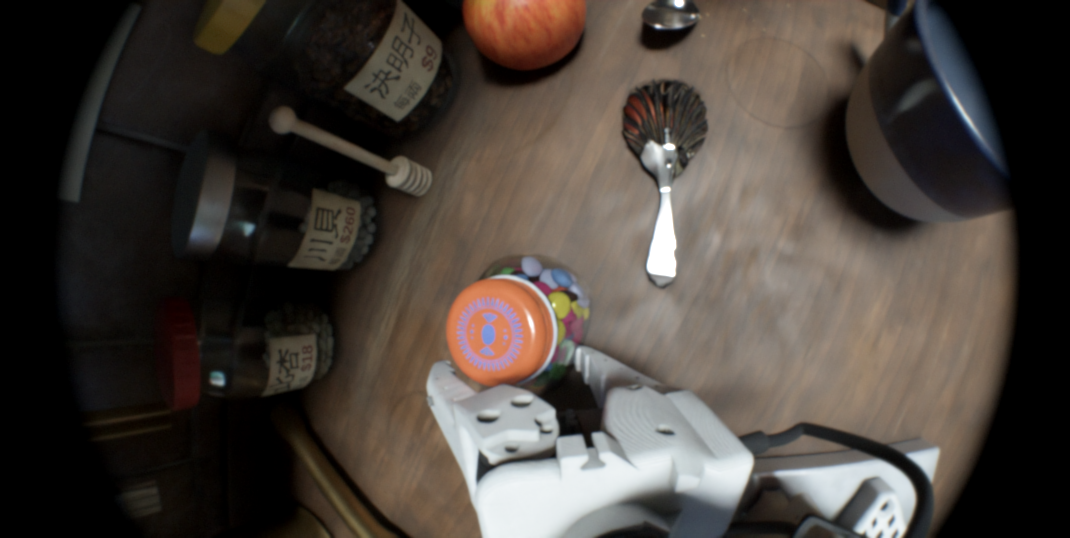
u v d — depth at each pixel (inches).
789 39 5.41
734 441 2.59
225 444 9.17
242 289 8.56
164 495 6.85
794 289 5.29
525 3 5.24
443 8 8.96
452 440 3.76
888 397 4.30
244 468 10.00
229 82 5.97
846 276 4.90
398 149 8.91
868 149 3.76
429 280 8.13
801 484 4.29
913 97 2.42
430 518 7.71
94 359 4.47
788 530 2.76
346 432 9.00
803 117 5.33
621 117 6.72
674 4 6.33
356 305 9.04
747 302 5.61
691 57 6.23
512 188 7.50
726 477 2.35
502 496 2.17
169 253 6.20
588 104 7.01
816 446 4.79
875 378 4.48
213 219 4.56
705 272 5.94
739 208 5.77
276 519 8.58
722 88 5.97
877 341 4.54
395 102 6.87
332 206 7.07
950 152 2.18
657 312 6.21
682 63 6.30
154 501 5.41
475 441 2.77
